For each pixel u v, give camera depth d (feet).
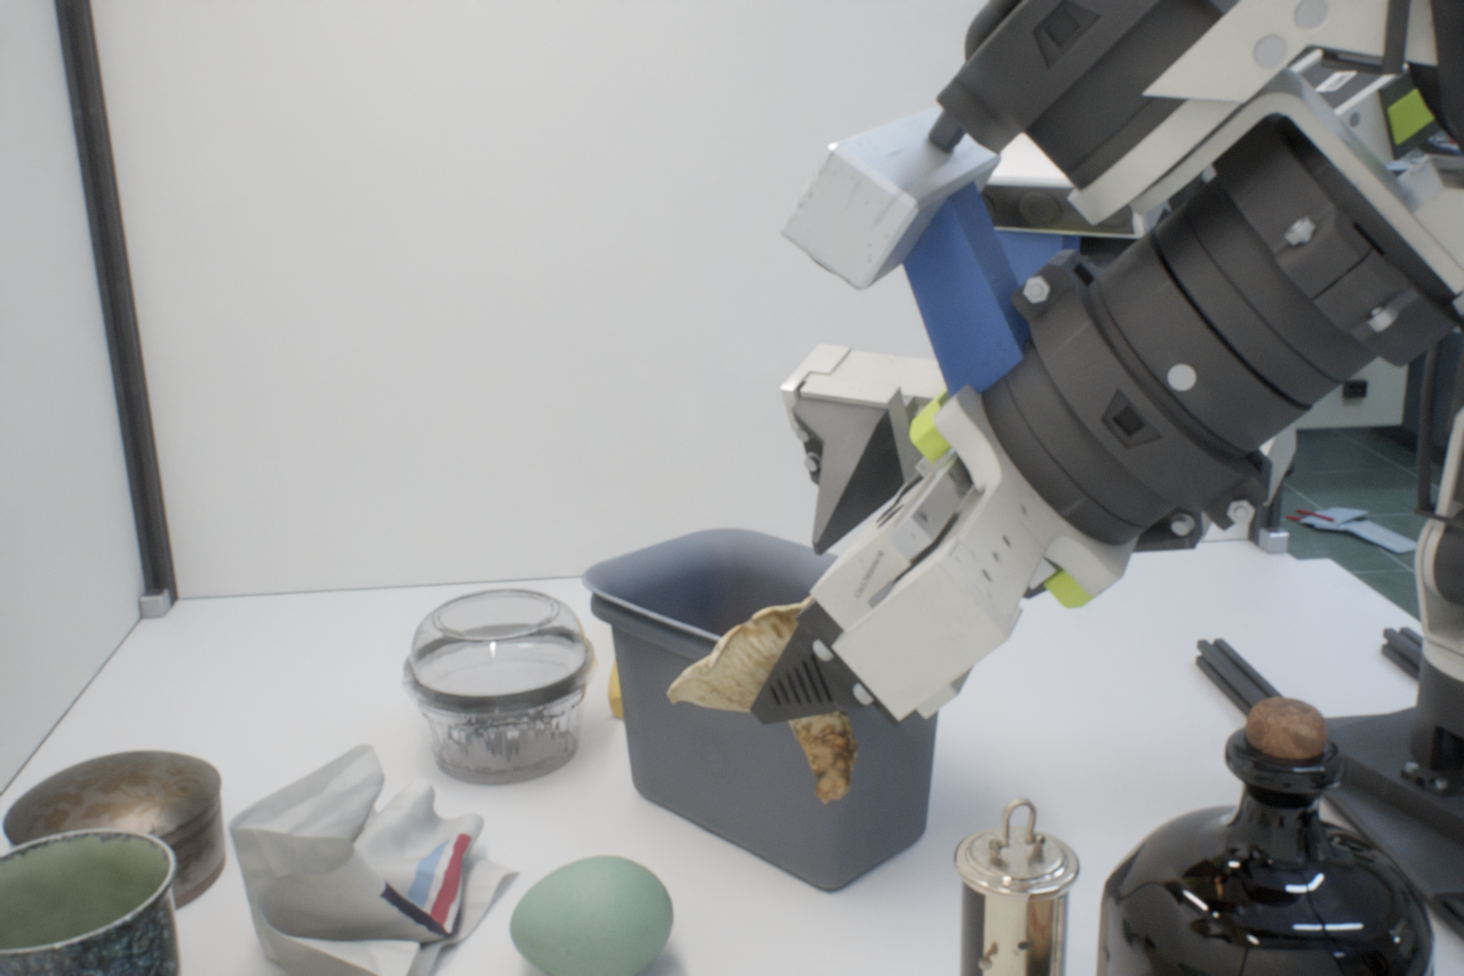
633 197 3.720
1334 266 0.964
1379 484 13.409
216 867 2.570
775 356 3.877
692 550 2.908
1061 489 1.124
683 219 3.749
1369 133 1.927
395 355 3.780
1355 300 0.967
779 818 2.513
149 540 3.808
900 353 3.907
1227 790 2.794
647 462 3.928
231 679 3.405
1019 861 1.973
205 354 3.733
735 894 2.495
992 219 1.664
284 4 3.509
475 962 2.327
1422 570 2.519
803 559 2.817
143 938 1.976
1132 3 0.975
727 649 1.291
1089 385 1.080
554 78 3.618
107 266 3.598
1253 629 3.539
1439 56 0.913
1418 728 2.604
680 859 2.606
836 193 1.057
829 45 3.657
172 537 3.864
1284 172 0.996
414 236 3.697
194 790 2.532
